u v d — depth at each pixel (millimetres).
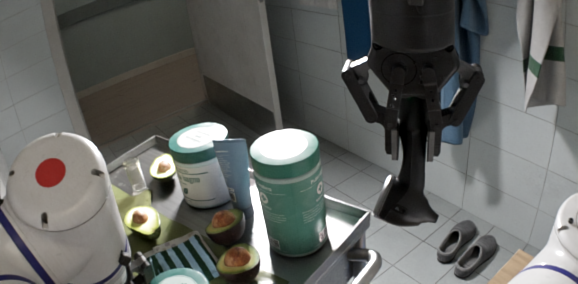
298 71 2630
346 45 2030
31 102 2494
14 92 2381
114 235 361
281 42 2649
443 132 1626
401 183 432
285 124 2924
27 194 288
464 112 378
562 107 1321
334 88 2413
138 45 4227
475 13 1414
